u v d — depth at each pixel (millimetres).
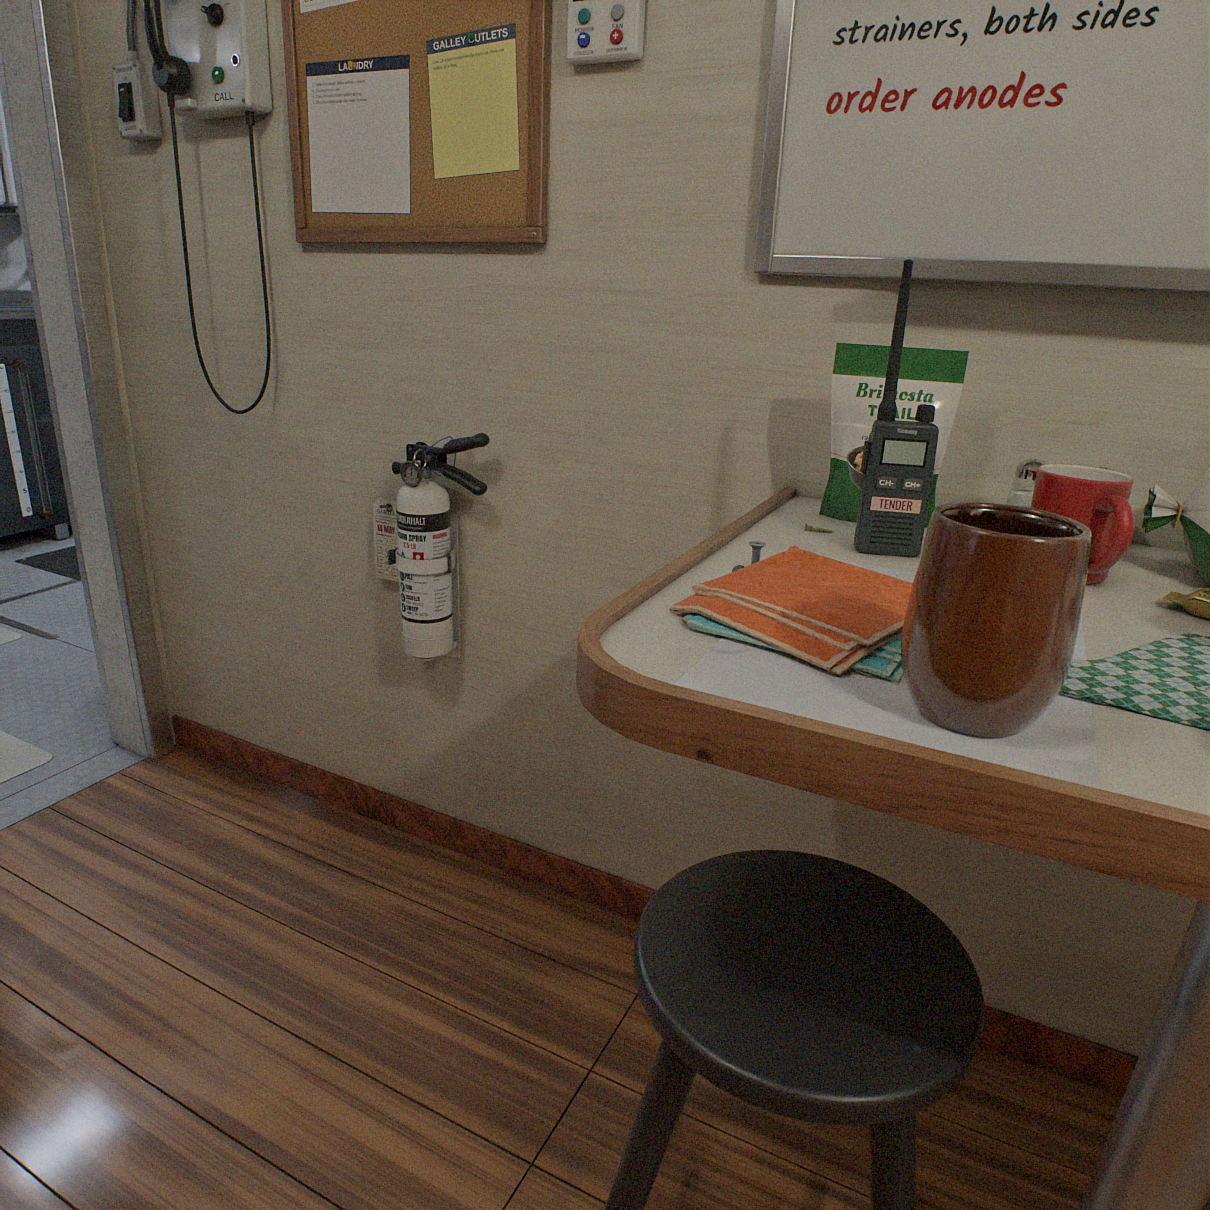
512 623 1318
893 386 765
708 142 974
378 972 1246
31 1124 983
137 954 1253
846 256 927
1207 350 816
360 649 1493
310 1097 1043
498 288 1156
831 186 917
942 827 436
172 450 1569
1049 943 1072
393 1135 1000
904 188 885
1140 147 782
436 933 1329
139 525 1663
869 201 904
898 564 784
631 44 958
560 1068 1101
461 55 1064
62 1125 985
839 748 450
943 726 476
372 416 1324
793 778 468
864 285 944
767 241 960
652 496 1143
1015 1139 1021
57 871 1421
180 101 1232
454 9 1050
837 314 966
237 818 1592
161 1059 1082
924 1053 611
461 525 1307
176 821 1573
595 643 556
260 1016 1162
